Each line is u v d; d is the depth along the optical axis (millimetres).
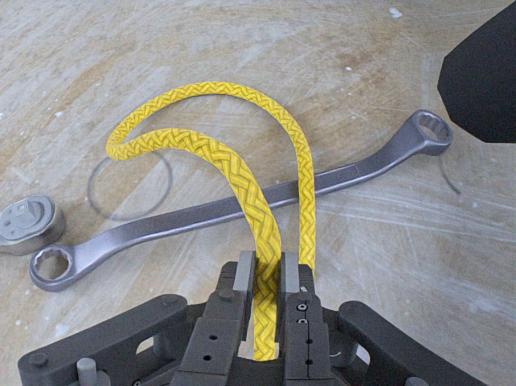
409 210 213
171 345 129
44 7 553
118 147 266
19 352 281
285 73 322
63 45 474
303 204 233
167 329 128
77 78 426
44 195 325
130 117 340
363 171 238
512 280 163
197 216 260
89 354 110
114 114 375
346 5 336
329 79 299
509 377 146
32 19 545
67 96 416
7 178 384
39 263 306
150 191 314
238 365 97
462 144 212
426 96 245
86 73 425
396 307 187
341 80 293
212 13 404
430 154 207
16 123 425
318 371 78
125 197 320
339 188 241
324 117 283
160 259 279
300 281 139
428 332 168
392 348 81
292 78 316
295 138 266
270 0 382
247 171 166
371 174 234
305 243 224
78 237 317
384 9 311
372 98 270
